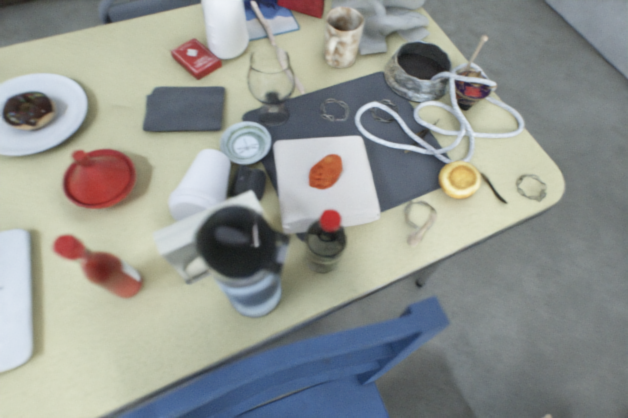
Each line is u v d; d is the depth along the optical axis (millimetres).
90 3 1942
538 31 2096
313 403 791
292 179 628
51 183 649
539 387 1263
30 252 593
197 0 955
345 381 814
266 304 503
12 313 535
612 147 1757
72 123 694
